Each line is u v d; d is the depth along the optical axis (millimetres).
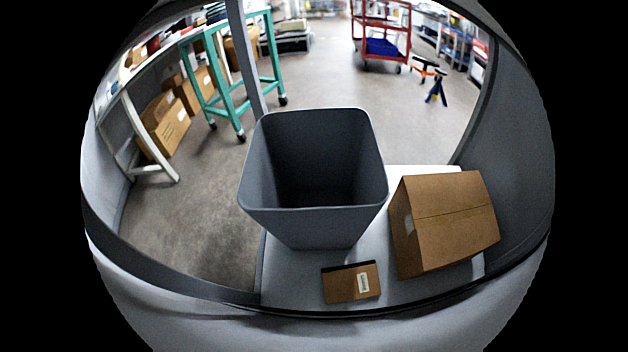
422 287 432
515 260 270
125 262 88
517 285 88
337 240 433
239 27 328
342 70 1641
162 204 913
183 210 884
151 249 734
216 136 1208
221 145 1146
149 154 1107
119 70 280
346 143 491
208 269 701
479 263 424
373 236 545
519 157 319
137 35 54
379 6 1767
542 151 163
